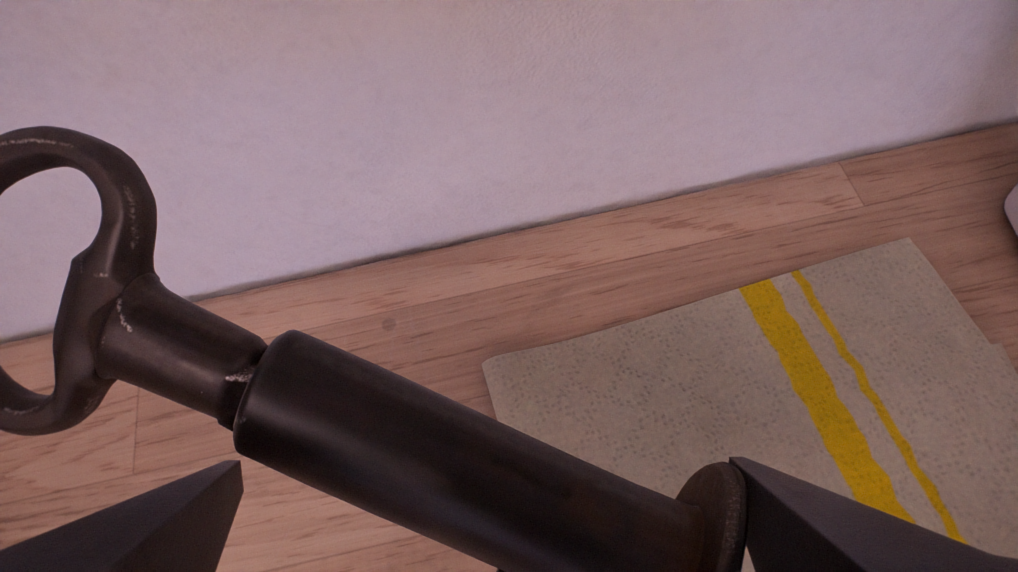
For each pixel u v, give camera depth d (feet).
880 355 0.812
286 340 0.391
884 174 0.953
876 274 0.868
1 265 0.833
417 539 0.766
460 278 0.927
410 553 0.759
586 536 0.363
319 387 0.376
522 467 0.374
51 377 0.904
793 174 0.966
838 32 0.792
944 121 0.969
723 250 0.915
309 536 0.777
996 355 0.802
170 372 0.387
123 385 0.889
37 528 0.807
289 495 0.802
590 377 0.829
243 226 0.862
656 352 0.839
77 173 0.741
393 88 0.732
